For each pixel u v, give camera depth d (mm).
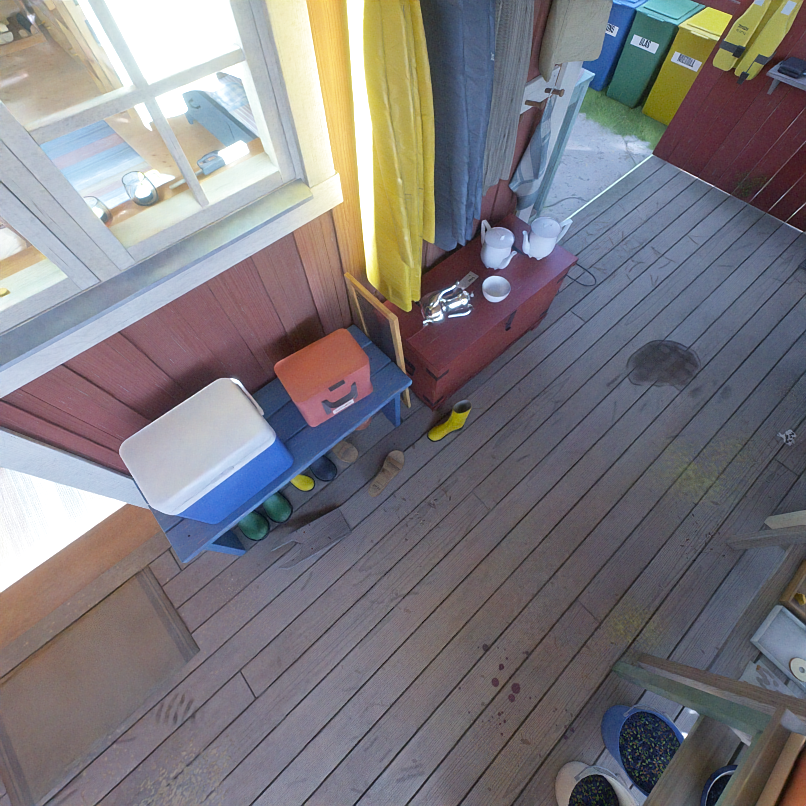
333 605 1621
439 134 1008
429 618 1597
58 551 1728
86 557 1711
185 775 1401
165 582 1668
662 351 2133
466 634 1572
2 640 1583
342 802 1364
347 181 1171
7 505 1812
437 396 1831
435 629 1580
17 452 1024
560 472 1852
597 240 2497
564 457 1883
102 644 1570
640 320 2225
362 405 1518
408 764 1404
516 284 1731
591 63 3112
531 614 1600
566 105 1633
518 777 1387
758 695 1027
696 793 1038
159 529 1760
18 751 1434
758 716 923
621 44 2936
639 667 1520
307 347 1366
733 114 2397
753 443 1904
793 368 2079
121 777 1402
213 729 1454
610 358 2120
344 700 1485
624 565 1675
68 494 1830
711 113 2467
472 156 1016
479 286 1730
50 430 1063
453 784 1381
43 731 1457
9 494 1834
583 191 2696
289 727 1453
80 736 1448
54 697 1499
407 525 1755
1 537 1751
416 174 980
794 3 1946
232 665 1537
